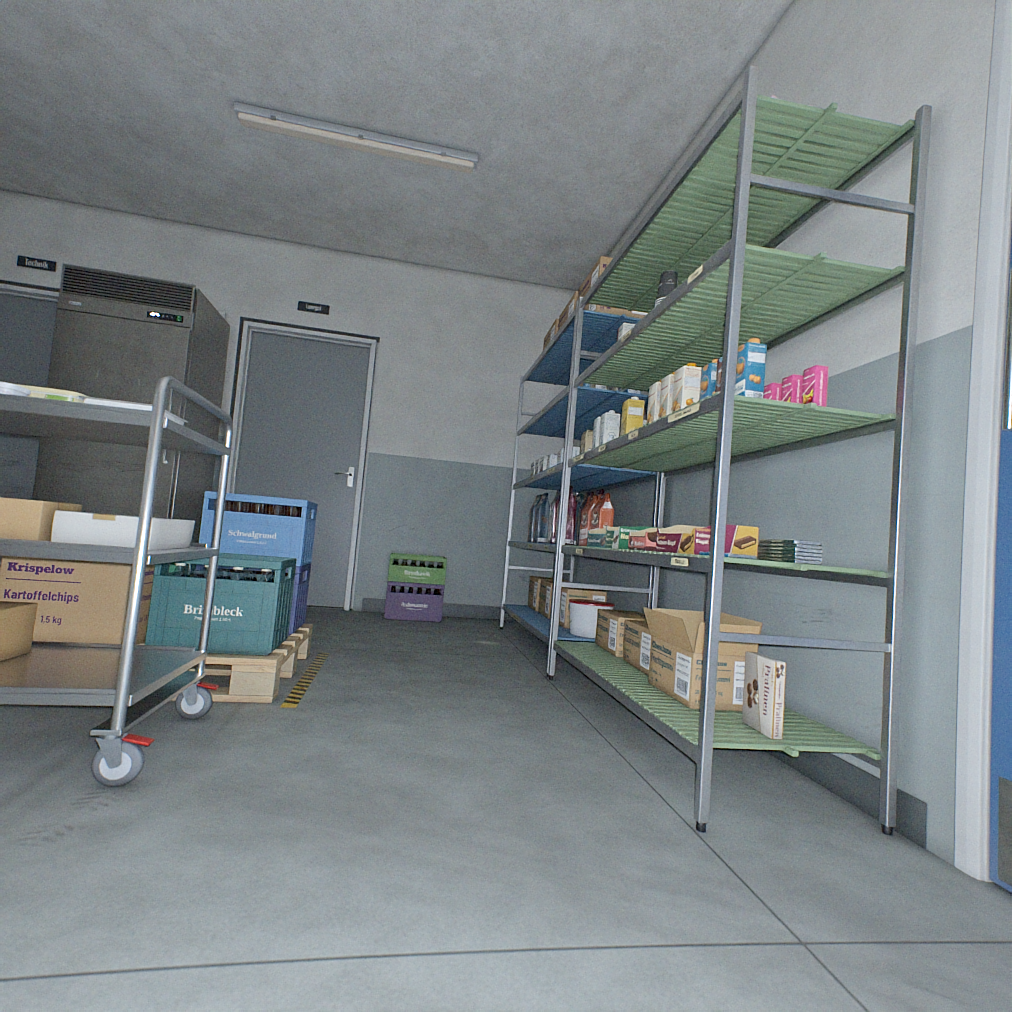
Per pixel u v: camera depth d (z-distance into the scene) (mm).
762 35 2383
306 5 2427
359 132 3107
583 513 3126
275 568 2069
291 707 1967
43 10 2598
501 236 4055
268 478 4405
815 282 1625
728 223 2039
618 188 3418
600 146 3082
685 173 1752
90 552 1325
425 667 2718
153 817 1201
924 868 1274
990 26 1420
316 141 3131
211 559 1829
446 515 4536
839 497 1723
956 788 1306
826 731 1589
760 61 2415
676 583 2671
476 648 3294
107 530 1440
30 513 1398
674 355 2274
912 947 1004
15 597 1932
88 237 4177
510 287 4707
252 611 2050
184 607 2012
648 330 2053
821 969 925
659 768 1699
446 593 4510
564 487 2733
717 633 1357
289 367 4467
